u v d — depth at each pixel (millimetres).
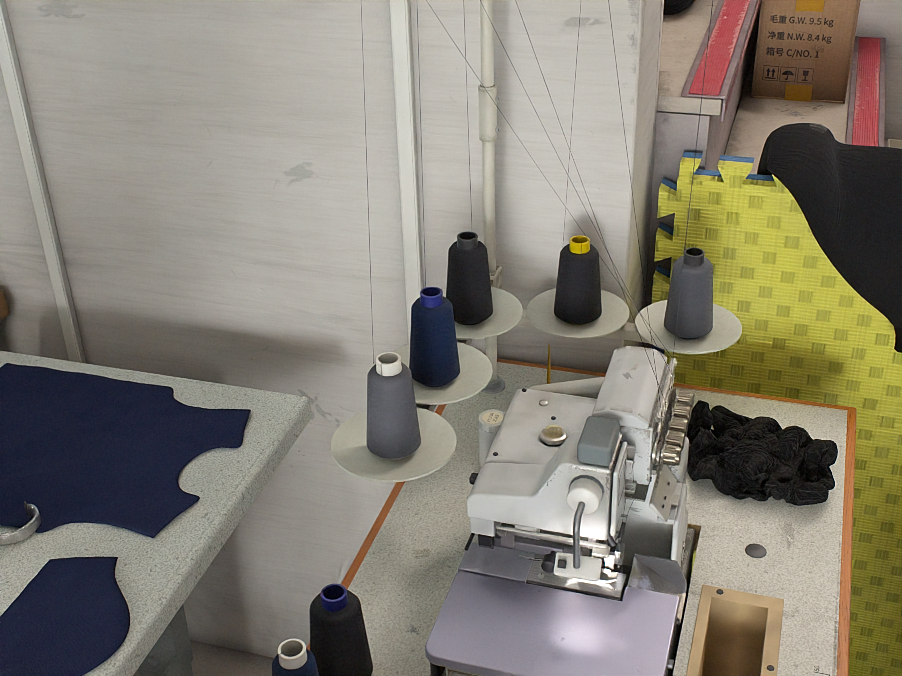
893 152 1627
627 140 1563
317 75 1648
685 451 1323
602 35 1504
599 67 1525
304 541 2116
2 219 1946
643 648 1155
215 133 1744
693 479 1503
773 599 1326
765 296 1766
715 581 1357
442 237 1719
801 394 1831
